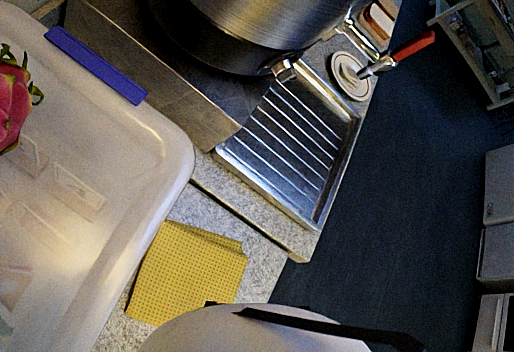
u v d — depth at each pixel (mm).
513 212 2891
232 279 506
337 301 1806
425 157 2768
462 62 4255
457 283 2644
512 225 2839
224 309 89
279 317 78
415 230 2410
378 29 965
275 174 613
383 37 977
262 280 549
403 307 2130
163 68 414
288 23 354
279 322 74
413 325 2155
